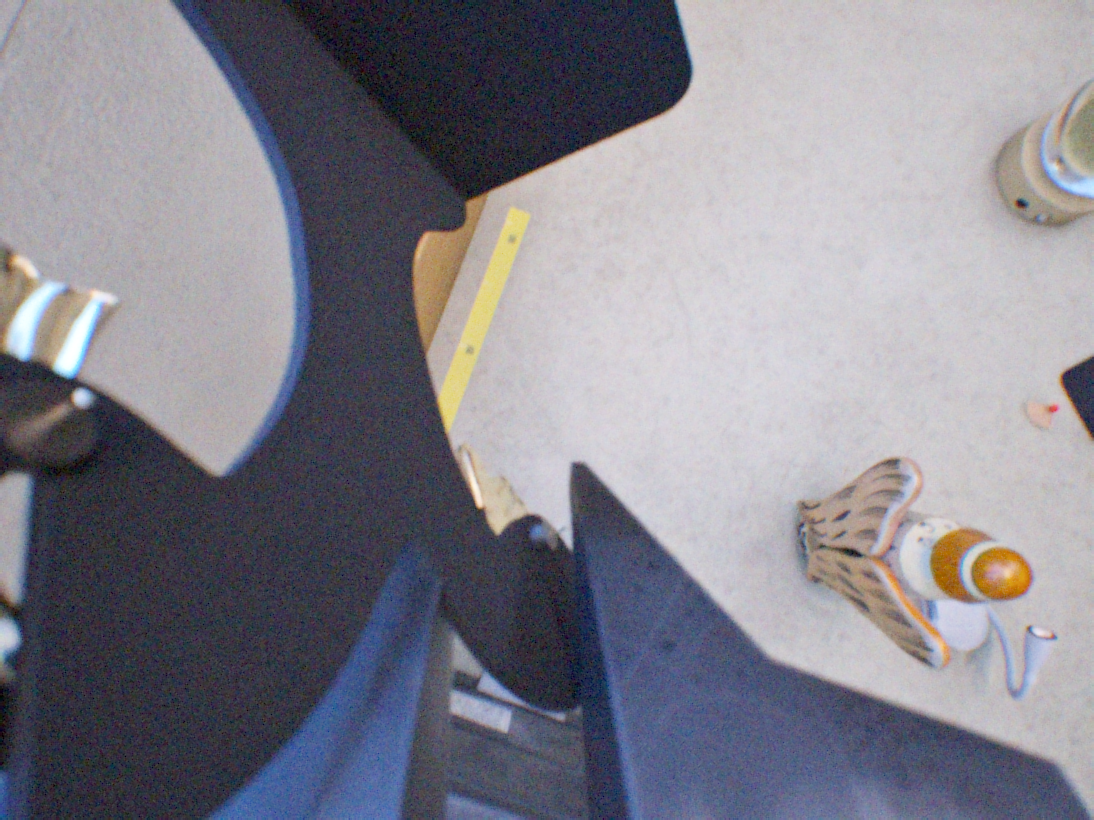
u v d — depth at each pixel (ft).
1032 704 1.355
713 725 0.171
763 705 0.178
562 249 1.442
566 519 1.381
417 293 1.194
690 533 1.381
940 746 0.167
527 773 0.993
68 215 0.527
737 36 1.501
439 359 1.412
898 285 1.445
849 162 1.473
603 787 0.195
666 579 0.229
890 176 1.471
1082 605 1.378
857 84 1.493
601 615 0.210
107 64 0.514
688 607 0.215
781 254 1.448
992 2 1.519
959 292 1.445
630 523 0.263
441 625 0.226
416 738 0.169
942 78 1.498
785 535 1.384
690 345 1.424
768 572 1.375
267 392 0.957
